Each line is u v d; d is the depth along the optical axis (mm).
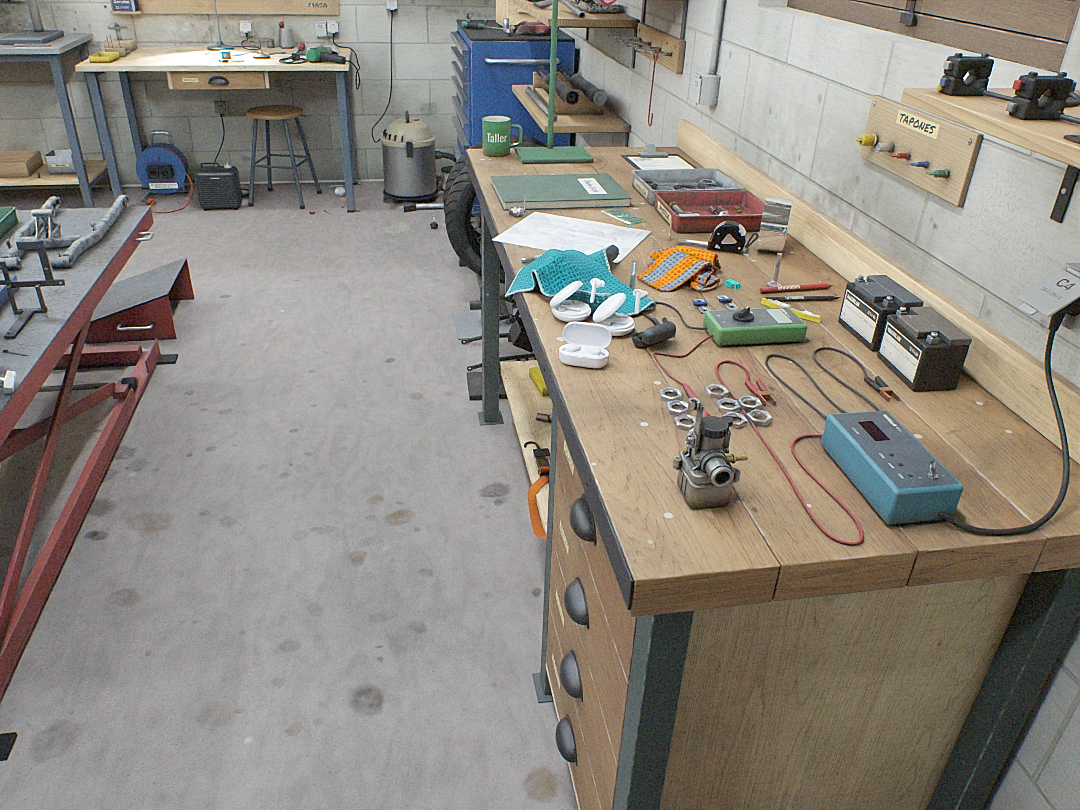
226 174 4479
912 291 1388
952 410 1176
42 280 2103
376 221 4493
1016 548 935
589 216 1879
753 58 1972
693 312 1440
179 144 4847
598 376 1230
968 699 1215
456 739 1703
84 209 2840
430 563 2161
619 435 1093
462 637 1944
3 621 1823
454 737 1707
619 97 3116
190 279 3500
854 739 1217
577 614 1292
